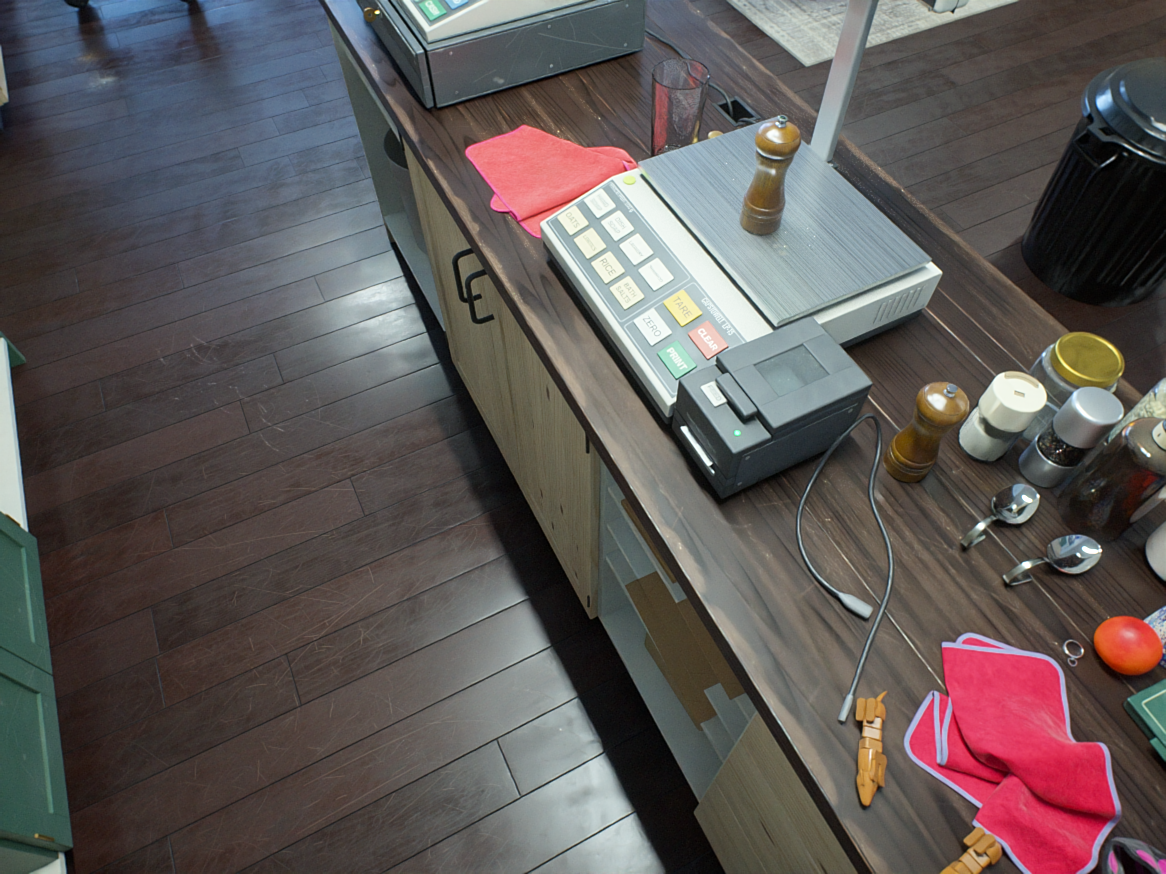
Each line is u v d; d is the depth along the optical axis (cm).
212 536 191.3
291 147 279.7
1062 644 81.4
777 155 90.1
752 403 83.6
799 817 91.1
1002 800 71.0
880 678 79.4
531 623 178.5
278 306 235.3
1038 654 79.7
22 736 144.1
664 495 91.7
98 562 187.5
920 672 79.8
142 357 224.0
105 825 155.0
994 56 312.1
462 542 190.2
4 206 261.9
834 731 76.5
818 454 94.9
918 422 85.3
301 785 159.1
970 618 83.0
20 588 165.3
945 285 111.2
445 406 213.7
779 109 135.6
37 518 194.3
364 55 145.8
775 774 93.1
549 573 185.5
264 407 213.7
